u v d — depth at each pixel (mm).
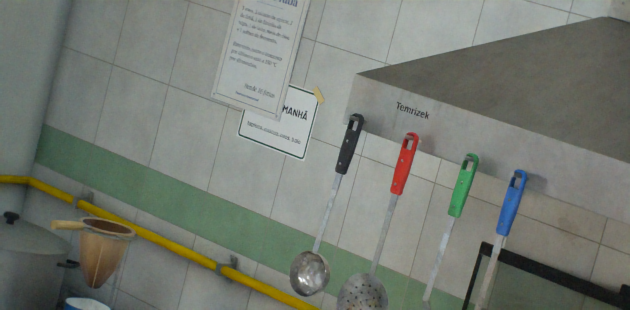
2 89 3923
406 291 3302
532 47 2728
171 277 3728
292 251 3501
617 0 2749
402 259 3313
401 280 3311
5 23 3874
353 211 3401
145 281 3781
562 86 2621
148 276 3775
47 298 3687
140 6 3848
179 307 3706
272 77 3563
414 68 2750
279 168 3539
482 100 2635
